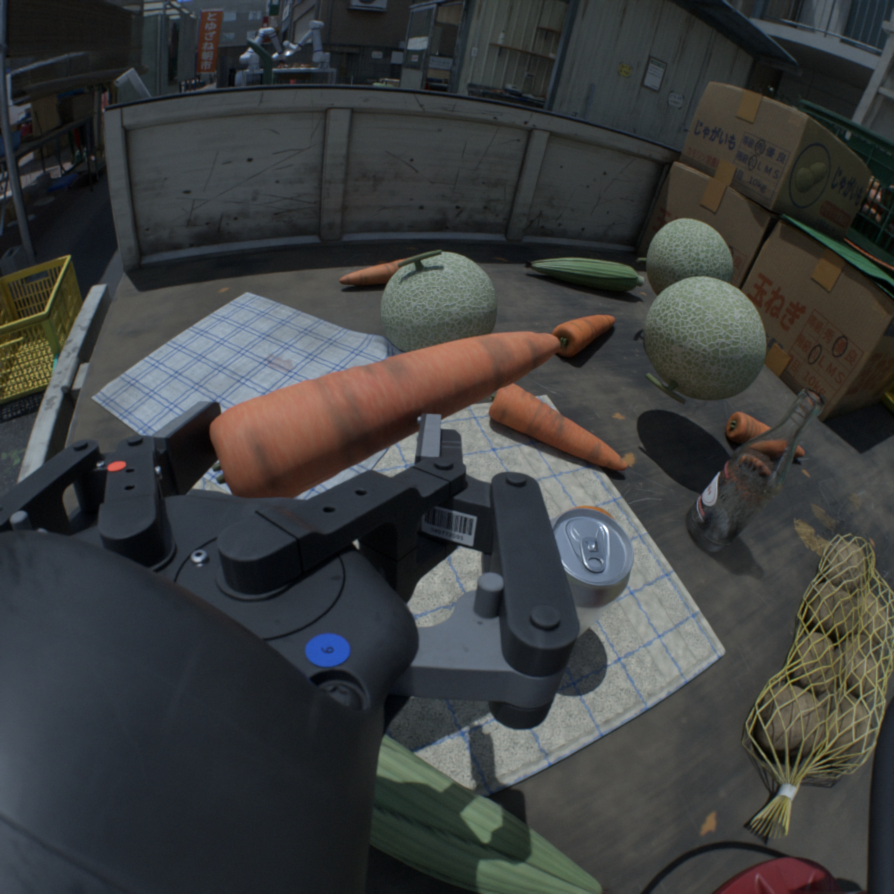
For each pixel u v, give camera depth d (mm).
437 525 120
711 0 2362
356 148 674
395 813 190
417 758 227
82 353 547
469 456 464
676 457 526
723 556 430
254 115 565
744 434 542
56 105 1773
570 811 251
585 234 976
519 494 109
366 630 68
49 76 1378
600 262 793
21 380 1176
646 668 332
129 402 438
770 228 706
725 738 294
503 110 689
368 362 546
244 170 627
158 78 4156
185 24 4520
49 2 1093
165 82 4593
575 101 3317
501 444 484
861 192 687
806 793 251
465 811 202
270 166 641
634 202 947
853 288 562
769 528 470
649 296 866
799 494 524
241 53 6850
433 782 209
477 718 291
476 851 185
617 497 459
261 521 77
